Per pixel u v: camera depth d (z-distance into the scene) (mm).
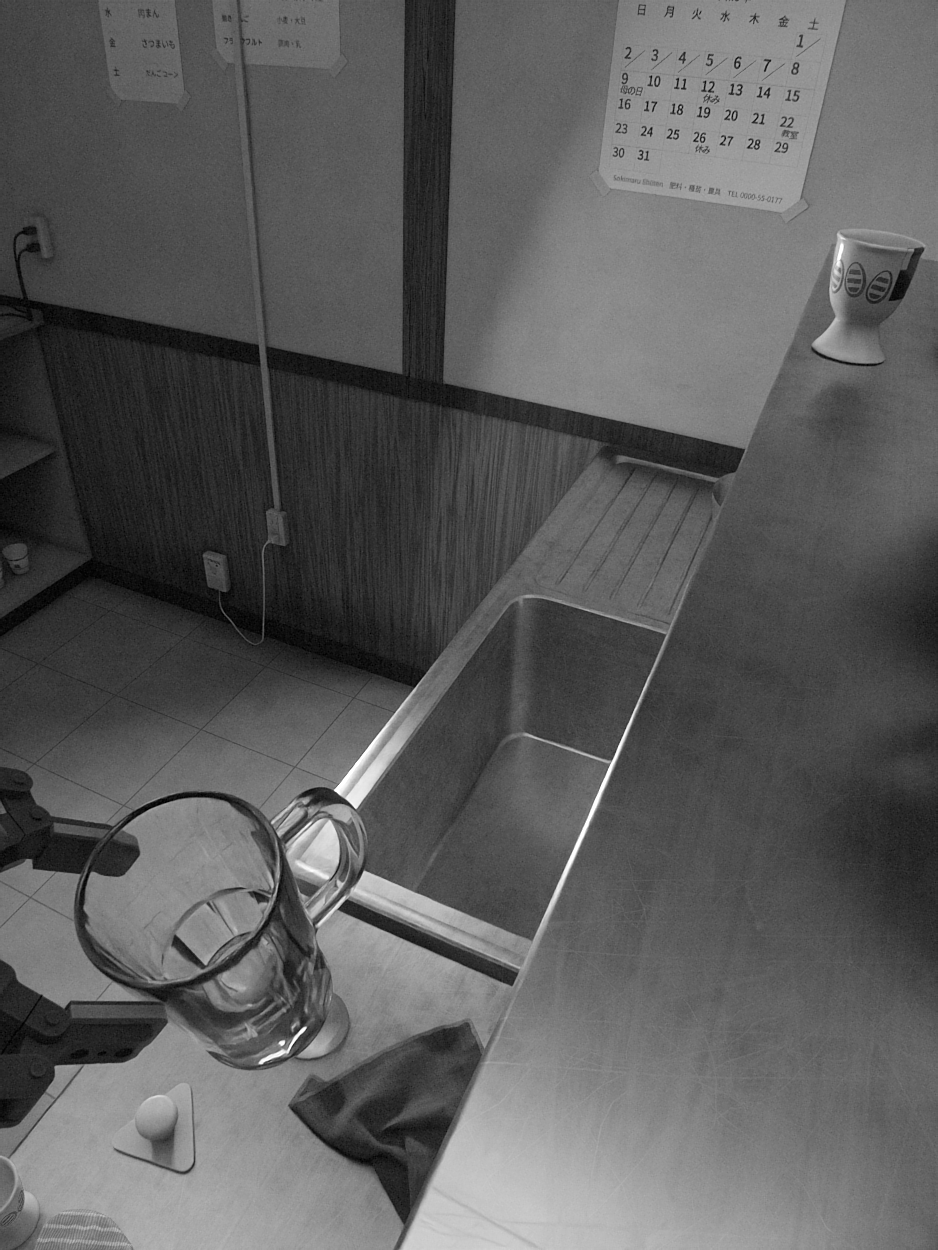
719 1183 135
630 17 1350
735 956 169
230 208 1852
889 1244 128
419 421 1951
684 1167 137
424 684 1126
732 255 1488
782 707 232
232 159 1785
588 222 1560
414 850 1167
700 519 1544
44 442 2513
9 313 2198
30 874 1855
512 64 1464
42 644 2505
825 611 271
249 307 1974
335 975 786
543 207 1578
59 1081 1499
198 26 1654
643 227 1524
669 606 1309
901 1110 145
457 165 1601
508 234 1633
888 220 1357
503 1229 128
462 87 1519
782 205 1410
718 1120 143
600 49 1395
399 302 1809
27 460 2421
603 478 1654
